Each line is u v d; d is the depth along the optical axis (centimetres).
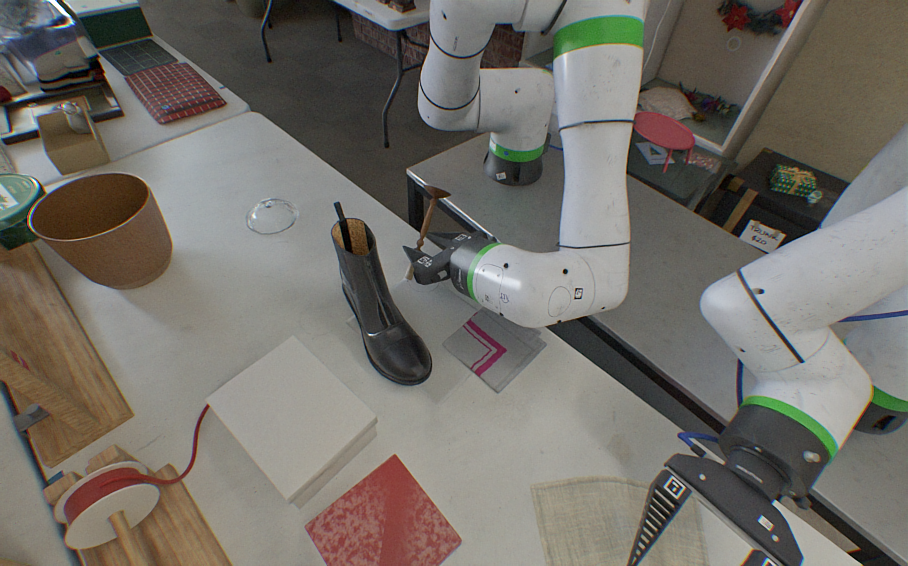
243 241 99.5
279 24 359.9
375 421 67.6
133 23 159.9
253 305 88.3
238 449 70.2
